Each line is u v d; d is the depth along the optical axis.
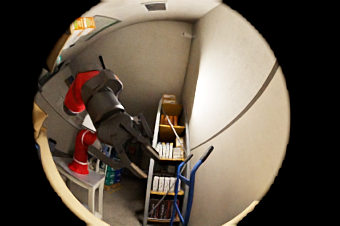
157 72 1.357
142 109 2.431
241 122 0.199
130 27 0.523
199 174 0.469
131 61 1.137
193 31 0.519
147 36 0.720
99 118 0.088
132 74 1.402
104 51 0.817
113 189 0.924
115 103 0.110
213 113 0.460
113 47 0.802
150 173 0.669
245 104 0.174
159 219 0.272
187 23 0.445
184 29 0.556
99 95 0.094
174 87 1.633
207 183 0.316
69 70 0.756
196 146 0.688
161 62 1.163
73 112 0.113
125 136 0.114
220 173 0.249
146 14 0.263
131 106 2.346
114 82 0.118
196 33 0.467
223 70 0.293
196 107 0.806
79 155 0.270
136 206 0.591
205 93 0.584
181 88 1.629
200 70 0.636
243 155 0.148
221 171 0.248
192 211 0.253
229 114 0.290
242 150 0.163
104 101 0.095
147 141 0.131
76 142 0.284
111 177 1.049
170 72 1.330
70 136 1.200
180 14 0.250
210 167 0.364
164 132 1.299
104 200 0.417
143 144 0.128
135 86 1.685
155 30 0.623
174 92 1.754
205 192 0.281
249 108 0.152
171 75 1.386
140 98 2.024
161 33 0.671
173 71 1.303
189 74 1.052
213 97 0.457
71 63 0.637
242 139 0.179
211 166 0.358
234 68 0.197
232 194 0.094
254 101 0.122
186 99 1.269
